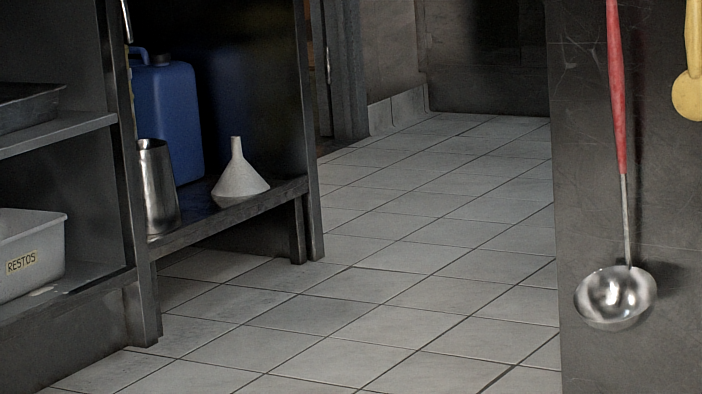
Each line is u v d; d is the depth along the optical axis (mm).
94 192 3118
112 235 3121
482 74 5170
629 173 2321
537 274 3434
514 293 3317
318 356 3030
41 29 3082
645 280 2328
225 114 3704
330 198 4249
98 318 3093
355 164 4627
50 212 3078
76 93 3075
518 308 3219
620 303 2351
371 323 3198
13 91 2998
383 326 3173
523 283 3379
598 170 2349
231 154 3726
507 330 3092
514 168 4421
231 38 3634
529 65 5008
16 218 3127
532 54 4992
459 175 4392
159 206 3261
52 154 3156
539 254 3583
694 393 2356
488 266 3522
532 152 4599
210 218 3309
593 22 2290
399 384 2852
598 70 2306
